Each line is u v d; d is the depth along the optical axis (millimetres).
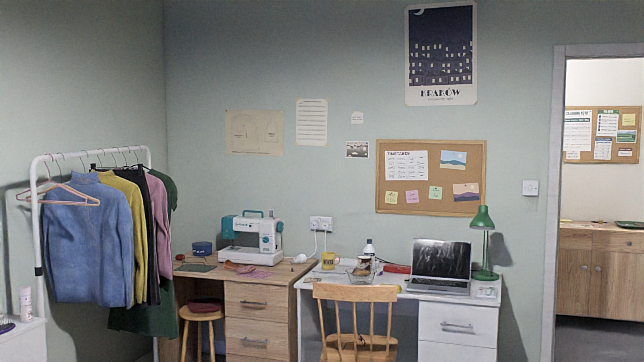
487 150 3484
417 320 3726
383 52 3598
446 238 3614
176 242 4176
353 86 3676
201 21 3928
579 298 4572
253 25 3824
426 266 3352
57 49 3085
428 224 3637
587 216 4811
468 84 3472
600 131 4701
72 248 2970
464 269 3300
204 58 3952
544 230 3441
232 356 3514
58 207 2952
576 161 4775
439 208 3597
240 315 3467
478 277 3361
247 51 3856
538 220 3445
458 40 3460
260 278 3402
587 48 3253
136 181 3104
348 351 3082
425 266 3353
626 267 4449
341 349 2941
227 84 3924
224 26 3884
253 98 3881
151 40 3884
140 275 2994
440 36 3487
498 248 3530
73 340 3272
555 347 4270
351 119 3701
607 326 4680
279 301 3382
